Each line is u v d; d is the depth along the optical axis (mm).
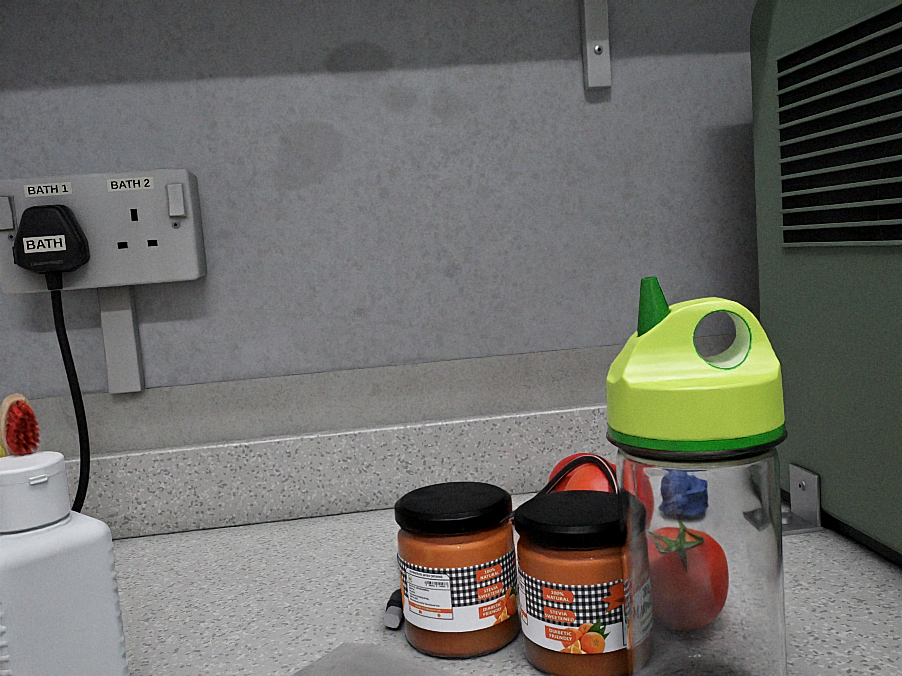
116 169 670
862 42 484
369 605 516
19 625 348
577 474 581
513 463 712
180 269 640
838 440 550
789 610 466
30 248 605
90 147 666
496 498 451
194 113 673
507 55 698
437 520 430
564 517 413
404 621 490
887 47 465
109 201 629
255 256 689
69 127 663
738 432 331
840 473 551
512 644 452
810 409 581
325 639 475
